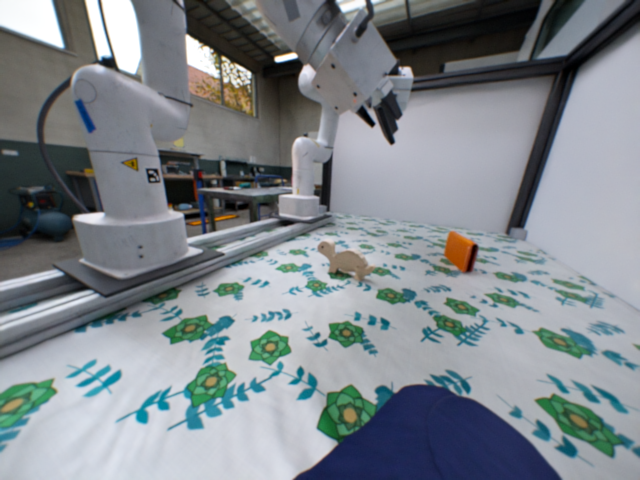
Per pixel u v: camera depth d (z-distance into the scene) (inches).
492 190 33.13
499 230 33.95
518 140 30.48
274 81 259.45
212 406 7.03
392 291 14.76
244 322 11.01
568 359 9.70
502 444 6.28
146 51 14.39
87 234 12.26
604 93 20.65
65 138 123.12
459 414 6.99
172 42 14.39
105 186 11.92
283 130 279.57
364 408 7.20
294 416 6.86
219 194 61.99
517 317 12.57
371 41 10.42
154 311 11.52
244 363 8.66
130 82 11.73
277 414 6.89
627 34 19.29
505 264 20.80
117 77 11.16
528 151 30.30
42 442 5.96
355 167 41.70
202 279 15.11
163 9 13.47
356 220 38.42
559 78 26.40
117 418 6.59
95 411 6.75
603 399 7.95
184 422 6.56
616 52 20.16
